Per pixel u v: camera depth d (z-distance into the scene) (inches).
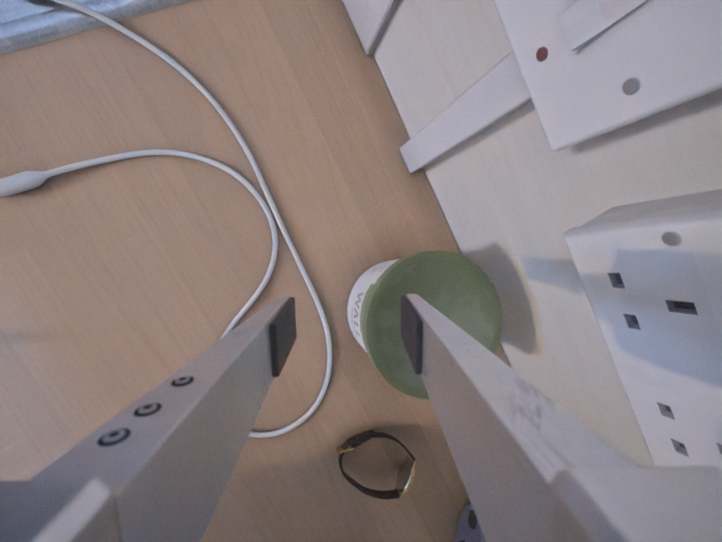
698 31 4.06
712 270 4.68
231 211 10.89
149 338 10.33
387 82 12.15
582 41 5.02
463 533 12.89
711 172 5.34
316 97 11.55
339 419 11.94
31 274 9.53
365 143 12.03
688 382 5.78
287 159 11.33
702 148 5.30
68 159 9.71
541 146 7.82
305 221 11.52
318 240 11.65
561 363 10.92
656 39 4.43
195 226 10.62
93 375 9.96
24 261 9.48
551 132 6.36
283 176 11.30
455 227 12.69
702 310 5.04
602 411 10.26
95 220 9.91
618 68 4.95
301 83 11.41
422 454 12.81
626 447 10.07
